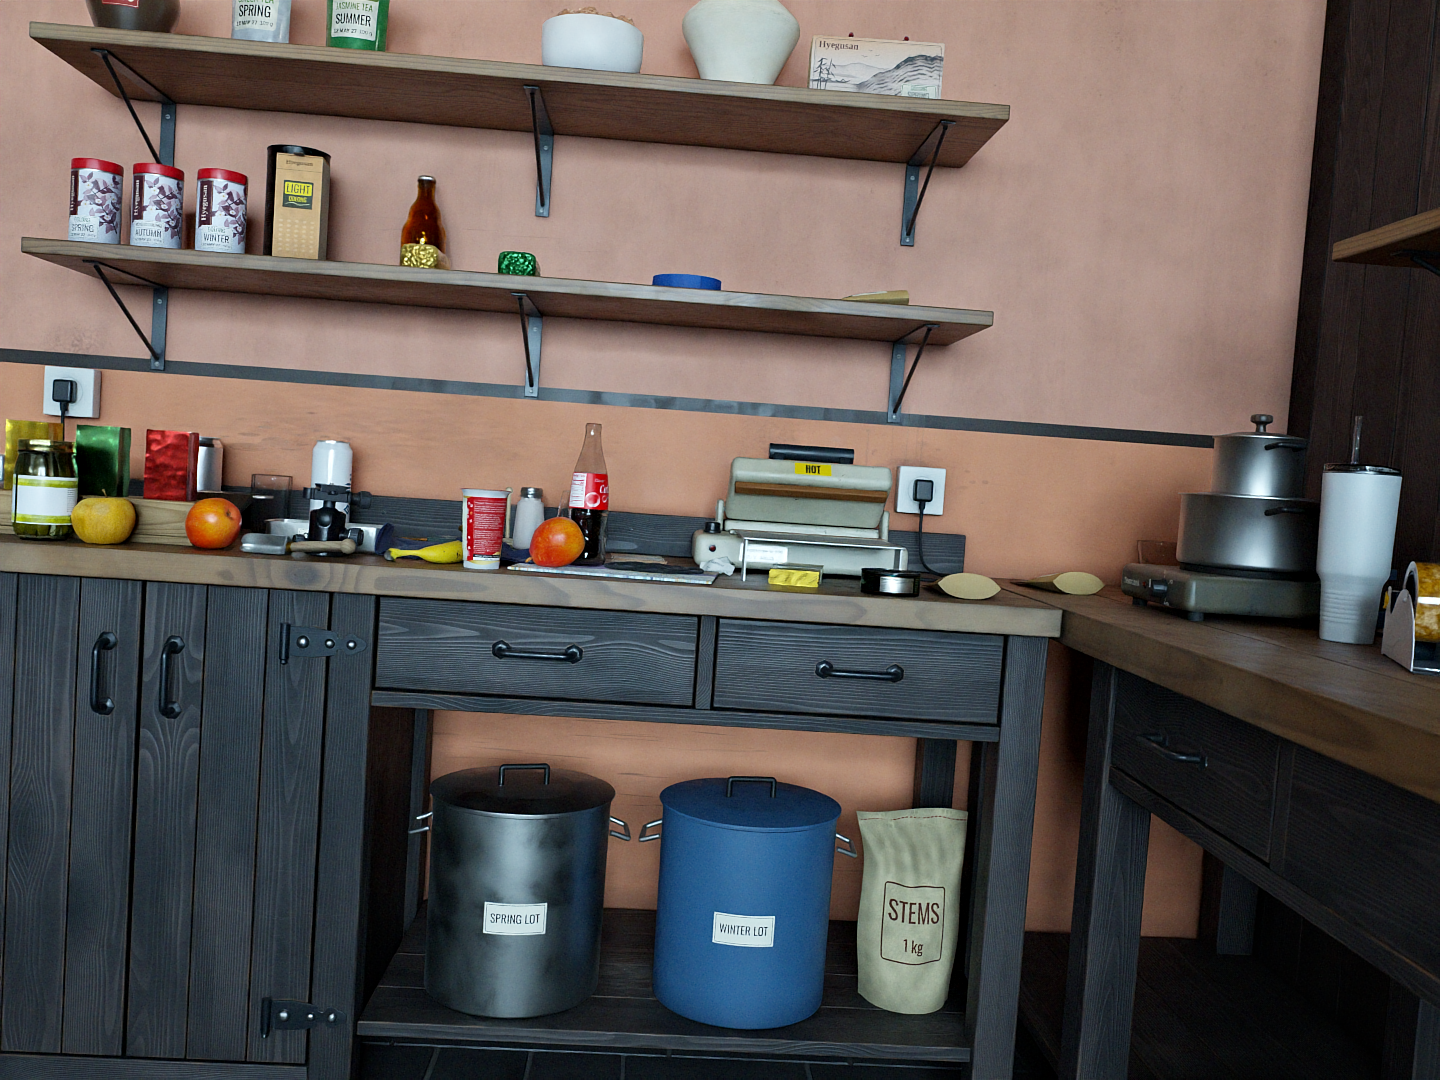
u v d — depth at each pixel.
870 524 2.064
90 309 2.127
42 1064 1.671
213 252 1.841
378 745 1.834
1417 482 1.847
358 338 2.152
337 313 2.148
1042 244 2.201
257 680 1.656
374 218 2.141
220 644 1.651
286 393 2.151
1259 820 1.192
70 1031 1.671
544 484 2.182
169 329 2.135
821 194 2.177
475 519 1.666
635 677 1.681
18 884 1.656
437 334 2.158
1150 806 1.447
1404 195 1.927
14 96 2.101
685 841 1.779
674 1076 1.911
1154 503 2.238
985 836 1.746
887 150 2.102
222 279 1.976
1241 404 2.235
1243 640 1.426
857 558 1.937
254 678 1.656
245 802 1.664
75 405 2.102
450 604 1.663
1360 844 1.023
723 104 1.906
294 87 1.973
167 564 1.608
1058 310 2.209
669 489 2.193
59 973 1.666
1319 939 2.026
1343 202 2.102
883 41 1.917
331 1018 1.678
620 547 2.179
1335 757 1.003
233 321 2.140
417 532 2.160
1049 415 2.219
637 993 1.857
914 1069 1.990
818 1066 1.977
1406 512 1.869
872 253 2.187
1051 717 2.251
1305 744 1.050
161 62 1.890
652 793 2.223
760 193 2.171
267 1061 1.686
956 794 2.251
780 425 2.196
